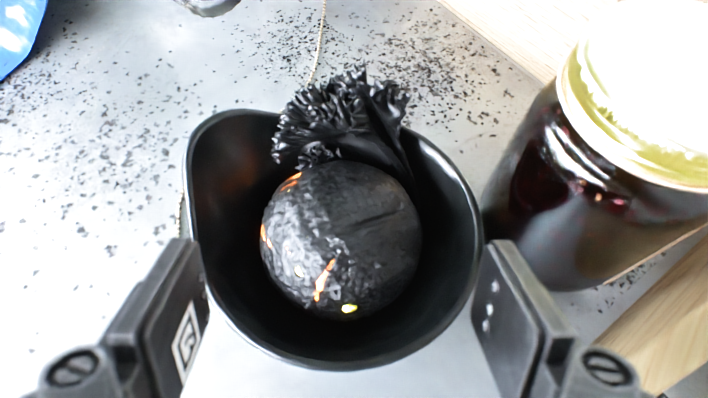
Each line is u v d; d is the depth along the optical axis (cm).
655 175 13.0
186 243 11.7
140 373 9.0
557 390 8.8
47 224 24.2
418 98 29.3
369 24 33.0
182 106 28.7
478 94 29.5
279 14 33.5
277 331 18.3
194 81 29.8
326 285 17.4
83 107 28.5
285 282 18.0
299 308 19.7
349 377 20.4
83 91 29.2
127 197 25.1
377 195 18.5
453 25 33.0
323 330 20.1
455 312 17.1
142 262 23.1
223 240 20.0
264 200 22.7
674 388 40.8
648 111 12.5
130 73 30.1
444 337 21.4
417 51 31.5
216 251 19.2
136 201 25.0
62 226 24.2
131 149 26.9
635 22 14.5
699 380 37.7
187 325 11.2
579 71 13.6
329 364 16.1
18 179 25.7
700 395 38.6
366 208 18.0
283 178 23.2
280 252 17.9
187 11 33.5
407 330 18.1
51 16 33.0
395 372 20.5
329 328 20.3
